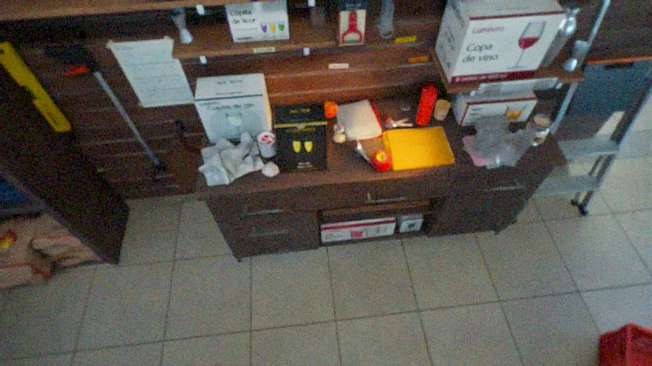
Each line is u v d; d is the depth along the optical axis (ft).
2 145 4.228
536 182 5.240
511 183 5.187
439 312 5.921
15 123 4.451
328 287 6.171
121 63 4.520
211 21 4.061
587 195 6.676
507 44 3.992
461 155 4.855
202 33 3.943
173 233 6.768
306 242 5.961
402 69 5.072
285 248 6.052
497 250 6.507
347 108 5.226
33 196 4.677
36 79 4.575
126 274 6.339
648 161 7.561
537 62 4.241
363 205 5.744
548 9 3.808
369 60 4.893
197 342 5.710
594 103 5.336
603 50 5.191
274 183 4.640
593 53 5.215
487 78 4.361
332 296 6.089
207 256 6.511
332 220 5.737
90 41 4.255
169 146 5.783
